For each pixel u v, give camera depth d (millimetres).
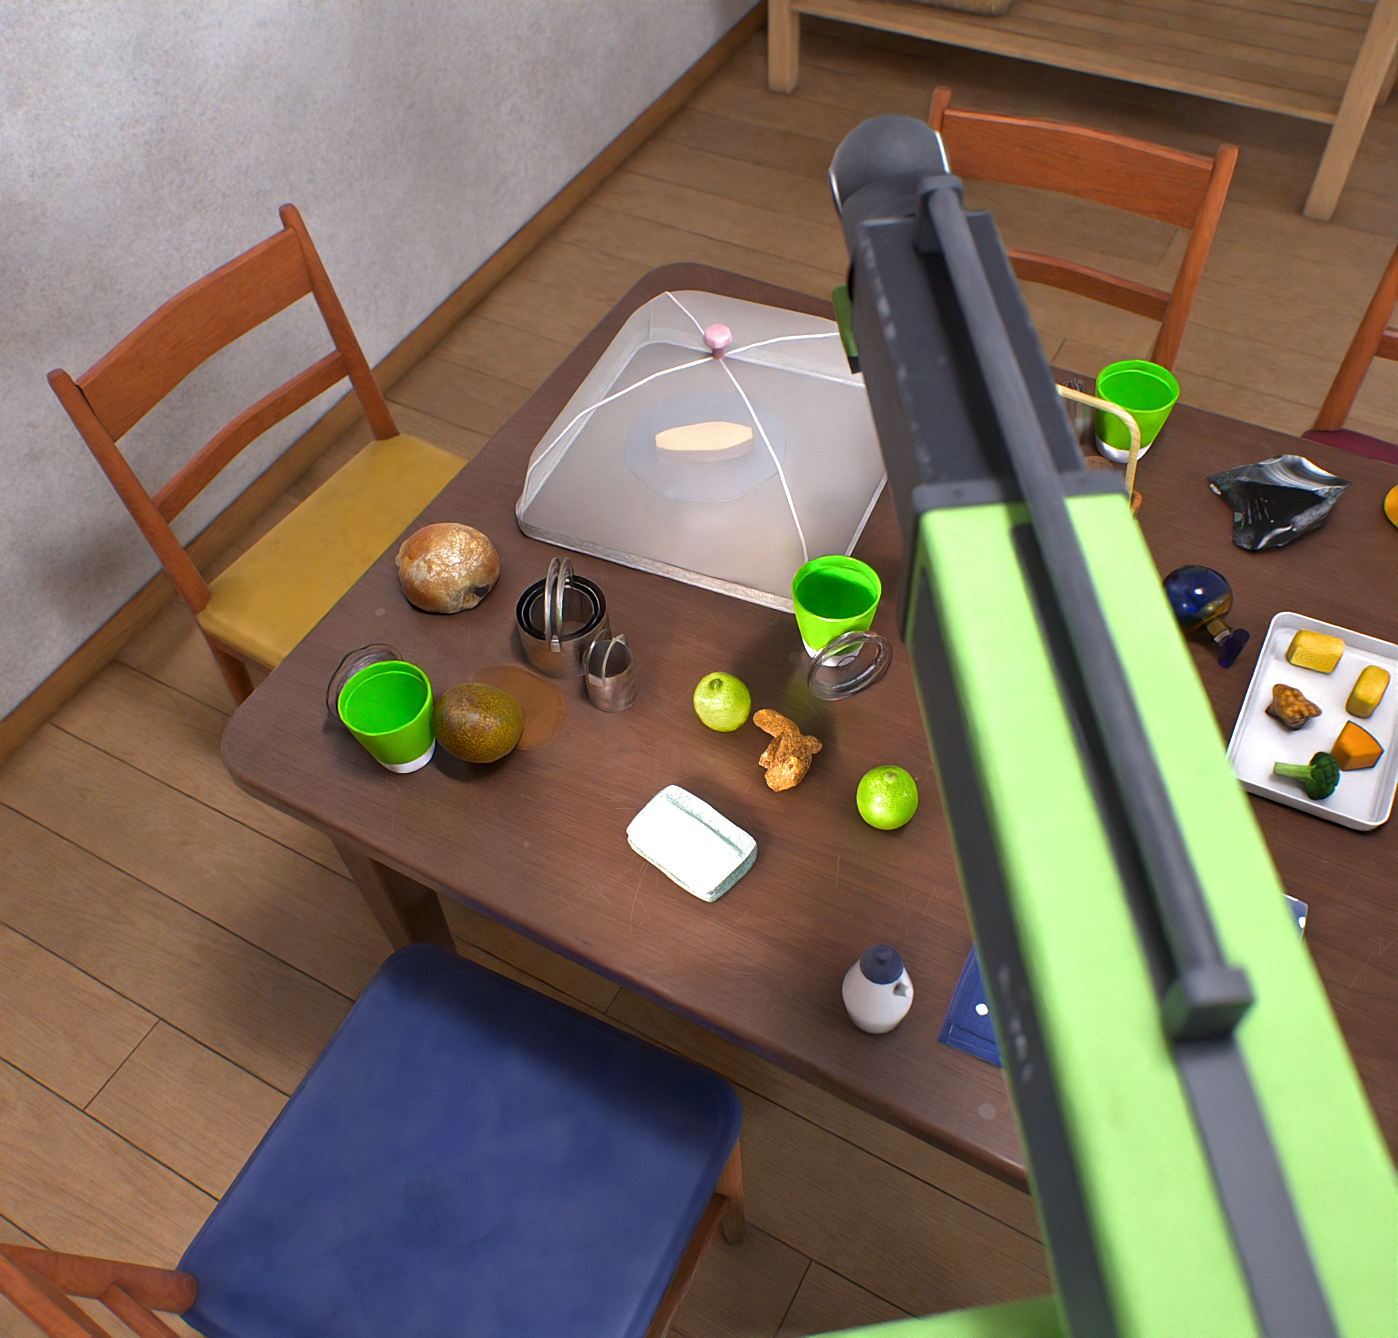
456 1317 1184
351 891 2005
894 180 761
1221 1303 382
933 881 1116
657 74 3181
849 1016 1038
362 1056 1342
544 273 2929
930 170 766
